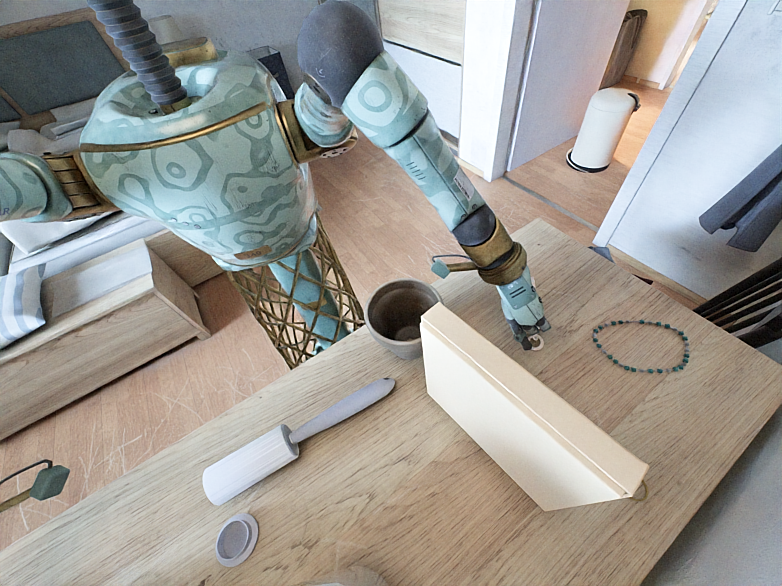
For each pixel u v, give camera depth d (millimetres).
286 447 388
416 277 1746
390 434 427
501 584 326
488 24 1645
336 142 429
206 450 438
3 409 1264
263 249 538
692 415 406
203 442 445
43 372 1263
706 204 1261
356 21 231
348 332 1159
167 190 403
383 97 252
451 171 309
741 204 1045
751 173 1011
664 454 382
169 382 1493
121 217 1516
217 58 461
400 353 454
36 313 1155
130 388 1494
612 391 433
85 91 2444
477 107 1991
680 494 357
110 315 1274
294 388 482
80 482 1256
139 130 369
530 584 324
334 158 2641
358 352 509
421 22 2089
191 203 419
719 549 307
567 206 1986
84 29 2259
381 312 474
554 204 2005
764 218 1005
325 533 367
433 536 356
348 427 438
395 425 434
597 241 1744
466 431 412
